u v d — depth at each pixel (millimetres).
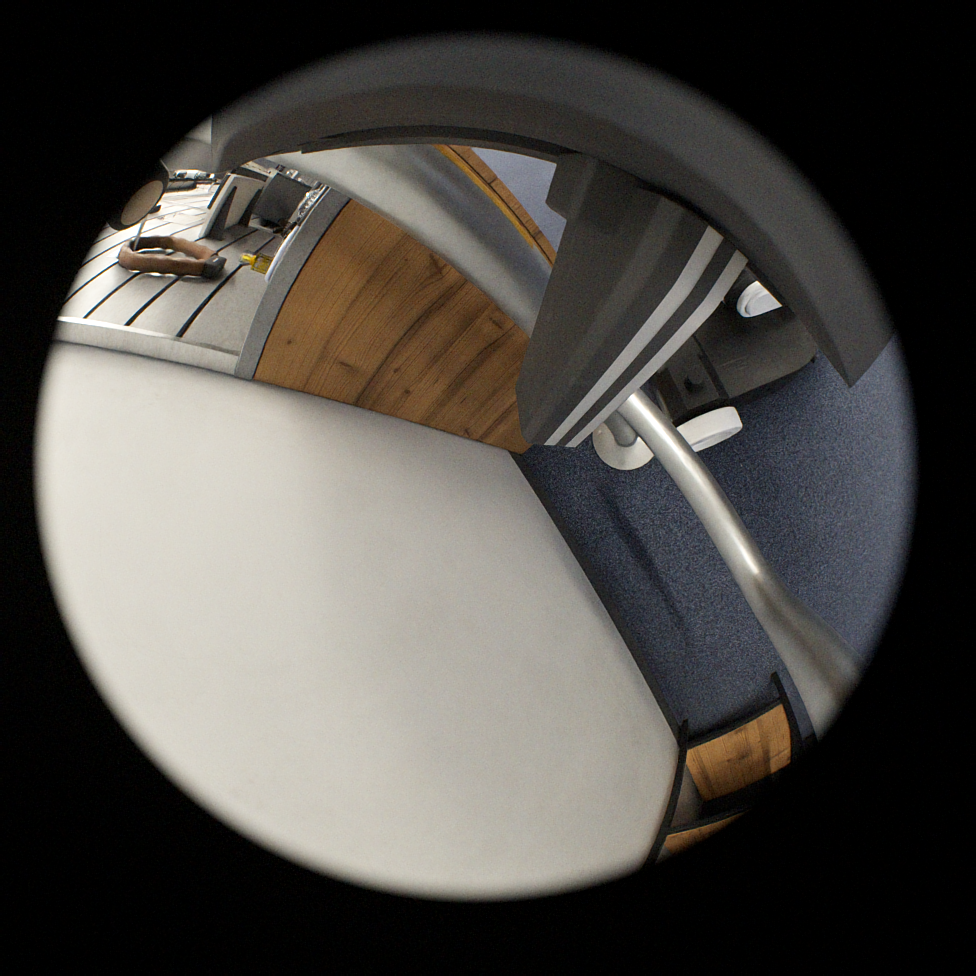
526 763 182
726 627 426
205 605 120
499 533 498
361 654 195
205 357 216
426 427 572
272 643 145
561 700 293
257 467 237
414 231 120
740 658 364
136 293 108
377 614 237
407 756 138
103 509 66
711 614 466
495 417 653
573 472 780
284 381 322
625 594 632
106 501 72
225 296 279
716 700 359
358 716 147
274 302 225
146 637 59
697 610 495
